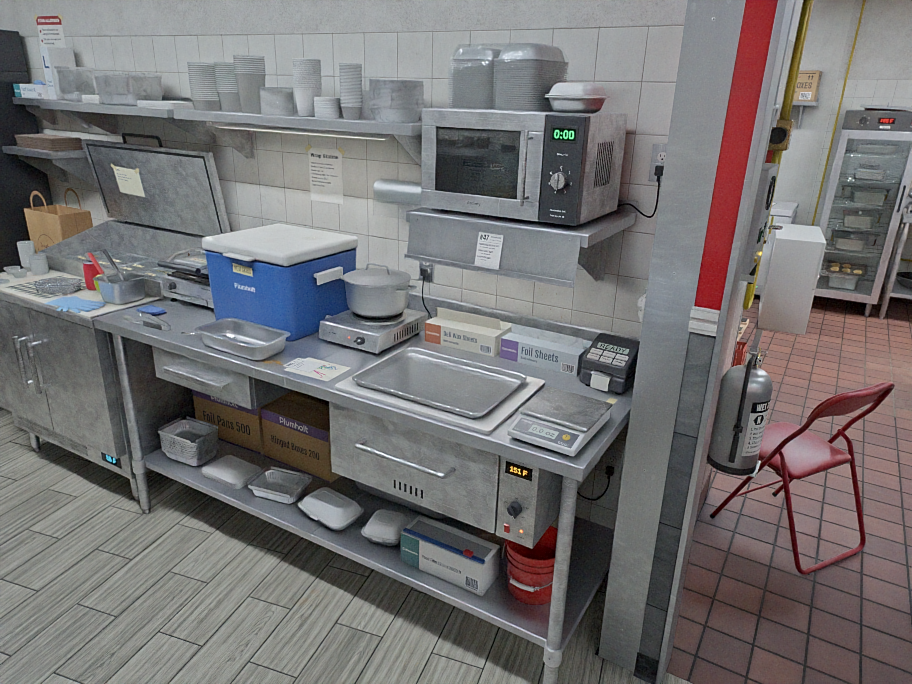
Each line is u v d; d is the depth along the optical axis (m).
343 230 2.785
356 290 2.313
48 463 3.277
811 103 5.971
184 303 2.775
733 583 2.598
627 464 1.968
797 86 6.012
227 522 2.867
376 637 2.288
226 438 2.984
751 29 1.492
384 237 2.686
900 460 3.539
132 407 2.723
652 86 2.003
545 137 1.774
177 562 2.621
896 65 5.864
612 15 2.002
